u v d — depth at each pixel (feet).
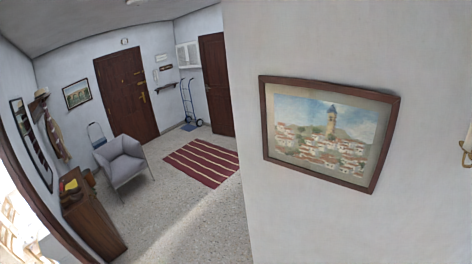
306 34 1.440
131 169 7.868
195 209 7.419
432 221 1.232
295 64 1.646
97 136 9.660
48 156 4.708
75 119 8.153
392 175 1.455
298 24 1.434
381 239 1.779
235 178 9.007
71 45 6.612
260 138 2.342
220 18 9.392
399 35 0.951
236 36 1.875
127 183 9.000
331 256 2.499
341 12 1.158
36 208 2.207
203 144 12.023
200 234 6.311
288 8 1.404
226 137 12.638
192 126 14.646
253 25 1.695
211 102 12.004
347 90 1.396
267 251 3.684
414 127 1.163
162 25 11.220
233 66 2.094
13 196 6.596
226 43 1.997
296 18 1.414
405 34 0.913
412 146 1.229
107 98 9.704
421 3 0.687
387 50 1.076
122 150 8.782
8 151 1.578
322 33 1.351
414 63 0.967
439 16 0.631
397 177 1.423
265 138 2.215
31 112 3.701
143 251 5.493
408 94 1.104
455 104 0.819
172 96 13.863
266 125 2.123
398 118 1.241
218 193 8.195
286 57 1.666
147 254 5.400
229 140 12.254
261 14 1.583
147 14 7.928
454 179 0.974
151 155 11.405
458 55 0.652
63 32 4.450
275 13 1.500
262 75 1.877
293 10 1.389
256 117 2.232
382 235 1.751
